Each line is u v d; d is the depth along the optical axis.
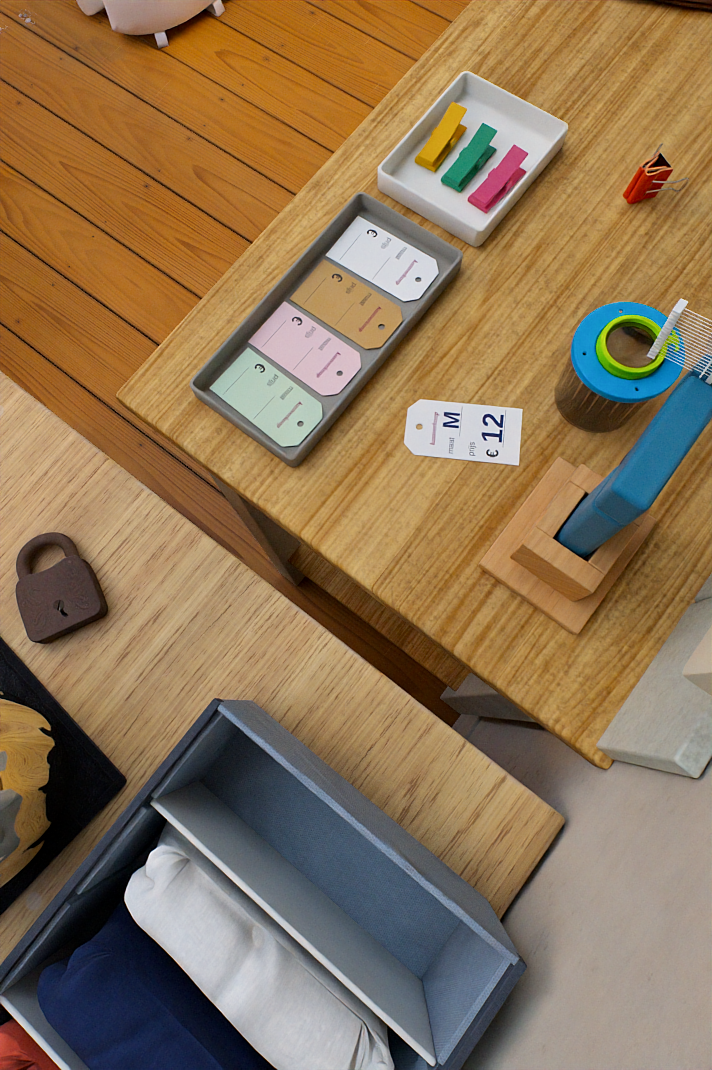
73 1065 0.331
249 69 1.589
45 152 1.567
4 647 0.482
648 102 0.570
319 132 1.525
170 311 1.430
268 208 1.481
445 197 0.556
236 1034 0.354
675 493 0.480
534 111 0.553
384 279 0.538
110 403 1.383
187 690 0.469
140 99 1.594
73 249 1.490
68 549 0.490
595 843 0.382
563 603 0.456
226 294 0.551
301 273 0.545
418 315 0.520
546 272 0.535
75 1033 0.311
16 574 0.500
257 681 0.467
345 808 0.342
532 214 0.550
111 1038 0.311
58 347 1.427
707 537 0.470
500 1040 0.329
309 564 1.058
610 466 0.489
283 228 0.564
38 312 1.453
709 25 0.587
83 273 1.471
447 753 0.445
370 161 0.575
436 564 0.479
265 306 0.530
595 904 0.335
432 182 0.561
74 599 0.477
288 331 0.532
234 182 1.506
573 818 0.436
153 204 1.506
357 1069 0.305
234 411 0.519
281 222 0.565
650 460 0.344
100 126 1.576
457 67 0.595
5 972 0.330
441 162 0.563
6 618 0.492
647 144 0.559
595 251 0.536
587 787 0.451
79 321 1.440
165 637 0.480
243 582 0.486
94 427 1.371
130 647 0.480
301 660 0.468
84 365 1.411
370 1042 0.313
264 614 0.479
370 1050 0.311
